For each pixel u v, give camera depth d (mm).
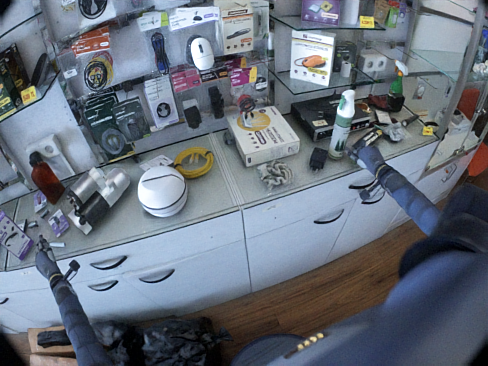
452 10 883
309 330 1353
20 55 542
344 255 1678
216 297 1351
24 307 866
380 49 1055
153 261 869
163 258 875
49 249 592
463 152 1318
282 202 860
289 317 1423
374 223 1409
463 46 1111
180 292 1126
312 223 1064
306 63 880
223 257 1007
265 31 792
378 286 1491
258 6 714
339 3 670
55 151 821
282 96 1095
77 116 783
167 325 1112
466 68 716
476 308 83
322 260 1521
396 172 692
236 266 1121
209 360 1056
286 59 966
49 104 723
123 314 1202
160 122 885
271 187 838
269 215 891
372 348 99
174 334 1100
